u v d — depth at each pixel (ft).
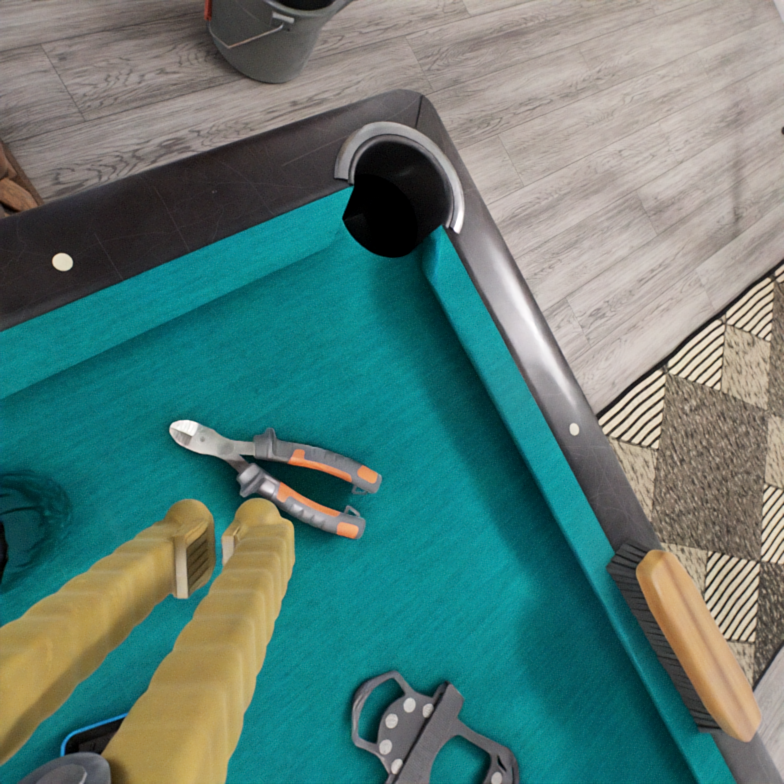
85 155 3.780
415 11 5.208
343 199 1.671
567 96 5.962
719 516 6.072
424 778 1.642
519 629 1.893
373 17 4.988
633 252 6.081
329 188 1.657
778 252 7.343
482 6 5.595
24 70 3.686
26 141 3.634
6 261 1.269
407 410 1.819
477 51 5.482
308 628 1.585
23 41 3.708
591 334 5.631
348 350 1.756
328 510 1.571
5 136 3.585
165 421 1.494
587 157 5.967
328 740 1.566
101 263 1.356
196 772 0.390
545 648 1.929
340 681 1.603
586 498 1.932
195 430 1.505
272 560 0.774
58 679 0.574
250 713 1.486
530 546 1.959
